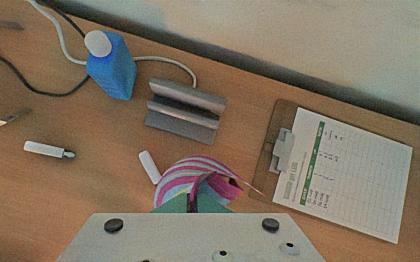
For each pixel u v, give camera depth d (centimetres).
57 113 51.9
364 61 49.6
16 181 48.8
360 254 52.3
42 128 51.1
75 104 52.6
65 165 50.2
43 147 46.9
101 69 40.1
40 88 52.5
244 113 55.7
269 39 51.6
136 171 51.2
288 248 7.4
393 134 58.1
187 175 22.9
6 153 49.5
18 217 47.6
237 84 56.8
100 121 52.4
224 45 58.6
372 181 55.1
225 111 55.4
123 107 53.4
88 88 53.5
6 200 48.0
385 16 38.2
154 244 7.5
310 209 52.7
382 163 56.1
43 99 52.2
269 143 55.0
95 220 8.7
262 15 45.5
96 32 37.6
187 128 52.7
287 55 55.2
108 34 41.3
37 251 46.9
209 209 12.9
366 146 56.5
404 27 39.1
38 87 52.5
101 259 6.8
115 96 51.4
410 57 44.9
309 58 53.9
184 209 12.8
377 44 44.2
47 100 52.2
